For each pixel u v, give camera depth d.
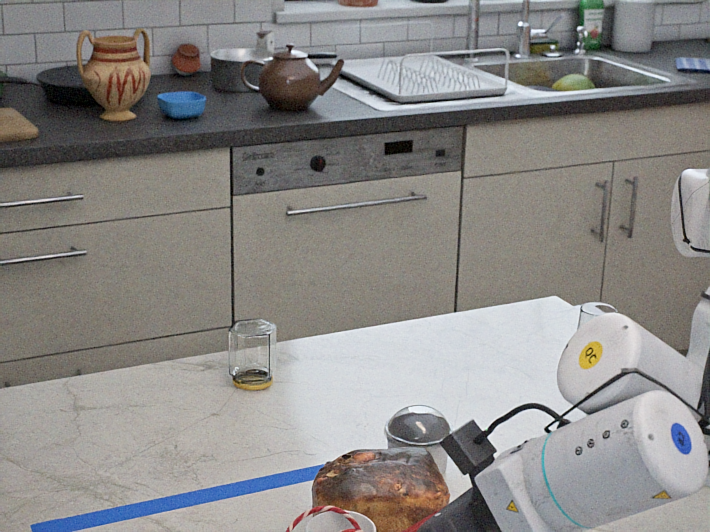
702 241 1.605
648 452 1.060
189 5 3.194
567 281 3.270
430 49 3.427
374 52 3.466
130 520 1.585
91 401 1.898
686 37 3.923
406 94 3.055
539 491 1.140
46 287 2.653
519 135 3.055
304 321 2.961
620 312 3.386
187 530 1.566
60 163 2.580
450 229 3.059
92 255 2.675
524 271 3.197
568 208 3.194
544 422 1.867
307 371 2.017
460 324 2.217
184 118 2.773
